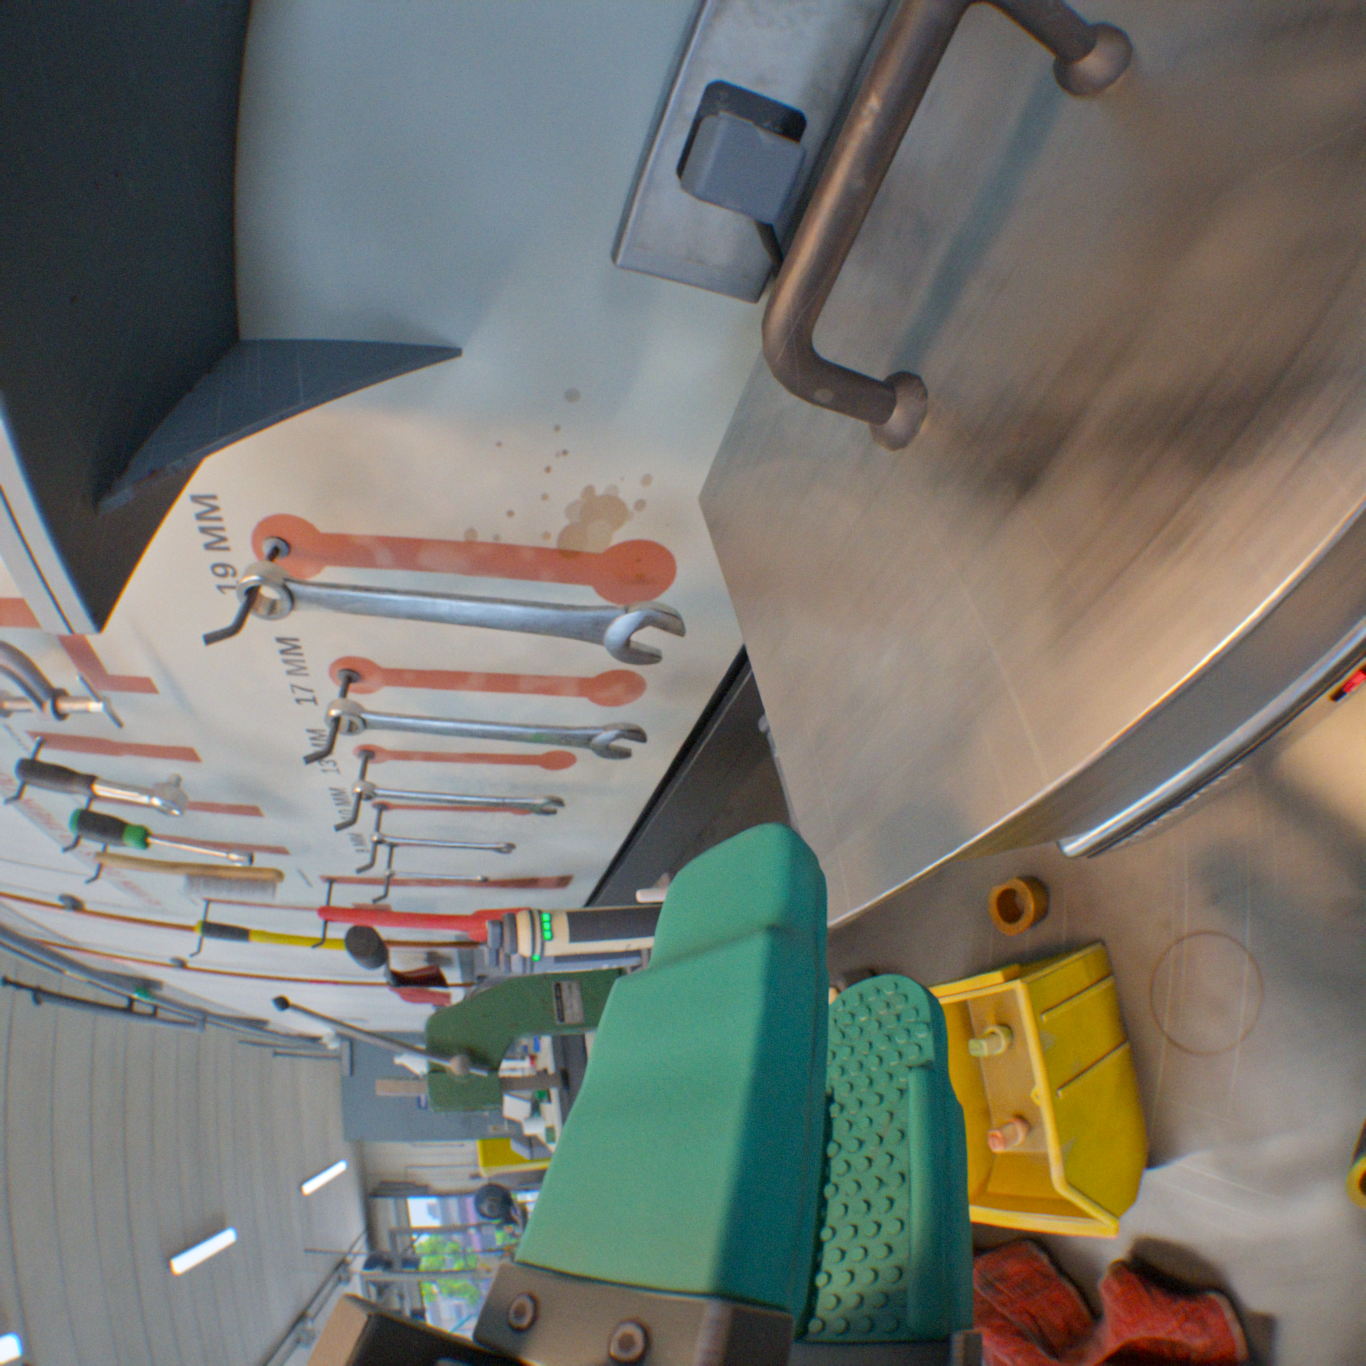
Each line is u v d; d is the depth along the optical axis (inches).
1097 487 2.73
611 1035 2.71
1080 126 2.15
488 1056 29.08
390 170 5.47
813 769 5.61
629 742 18.89
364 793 16.48
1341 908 4.32
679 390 9.44
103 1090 71.22
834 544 5.42
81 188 2.18
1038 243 2.81
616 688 16.36
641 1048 2.50
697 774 22.38
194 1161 99.30
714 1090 2.01
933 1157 2.67
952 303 3.71
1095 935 8.76
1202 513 2.10
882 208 4.36
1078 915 9.23
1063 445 2.94
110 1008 59.77
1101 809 5.04
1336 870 4.54
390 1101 114.86
